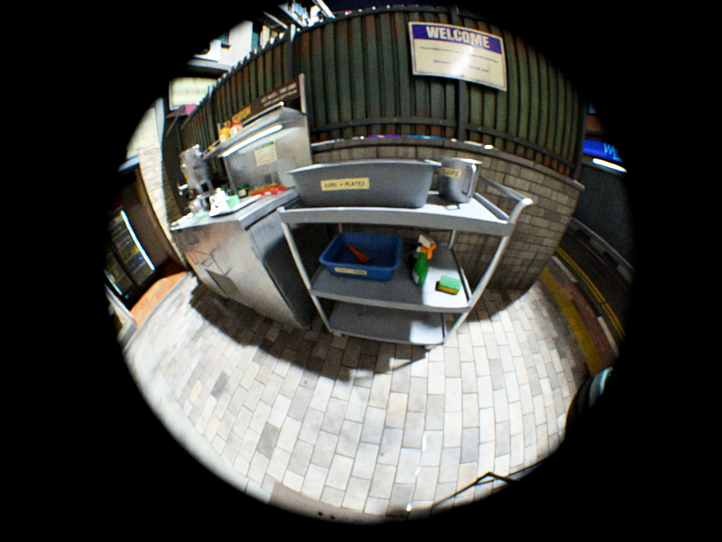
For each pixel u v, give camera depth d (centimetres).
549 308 86.2
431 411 54.3
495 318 93.8
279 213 41.8
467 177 40.6
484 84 39.5
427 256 53.8
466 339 85.7
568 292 91.4
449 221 33.8
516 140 55.2
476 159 65.4
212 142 85.2
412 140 66.9
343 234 84.8
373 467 32.2
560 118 30.5
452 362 75.2
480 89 45.8
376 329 84.4
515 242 86.9
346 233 84.6
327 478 25.7
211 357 68.6
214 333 86.0
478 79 38.8
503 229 31.0
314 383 69.6
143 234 115.9
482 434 36.3
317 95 64.6
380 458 36.2
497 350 73.9
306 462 31.5
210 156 64.3
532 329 77.5
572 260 131.3
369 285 66.3
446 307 52.5
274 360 78.4
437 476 23.9
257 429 40.3
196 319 92.5
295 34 30.1
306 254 85.7
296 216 41.4
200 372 55.8
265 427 42.8
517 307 96.7
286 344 88.9
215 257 63.0
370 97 63.5
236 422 39.1
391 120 69.9
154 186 76.6
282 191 67.9
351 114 71.8
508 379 56.4
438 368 73.8
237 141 63.2
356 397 64.2
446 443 38.1
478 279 114.4
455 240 99.0
